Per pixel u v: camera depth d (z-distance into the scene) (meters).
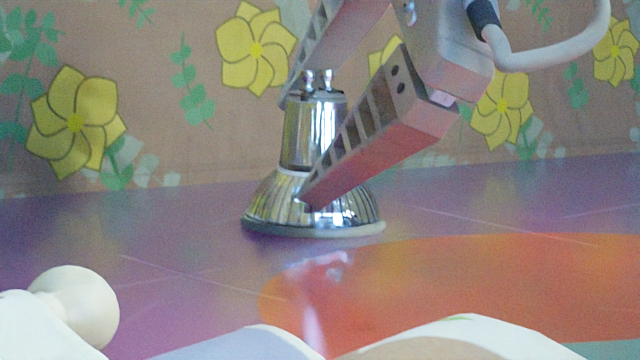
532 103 0.842
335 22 0.566
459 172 0.773
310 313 0.426
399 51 0.503
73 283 0.325
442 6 0.480
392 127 0.492
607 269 0.507
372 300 0.446
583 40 0.468
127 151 0.669
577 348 0.390
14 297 0.308
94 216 0.590
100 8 0.649
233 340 0.303
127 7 0.658
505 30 0.819
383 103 0.513
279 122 0.724
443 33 0.476
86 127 0.653
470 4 0.479
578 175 0.777
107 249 0.517
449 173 0.768
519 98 0.834
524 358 0.312
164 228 0.566
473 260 0.518
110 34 0.654
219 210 0.617
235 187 0.689
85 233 0.549
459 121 0.805
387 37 0.762
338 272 0.489
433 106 0.485
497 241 0.560
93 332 0.324
